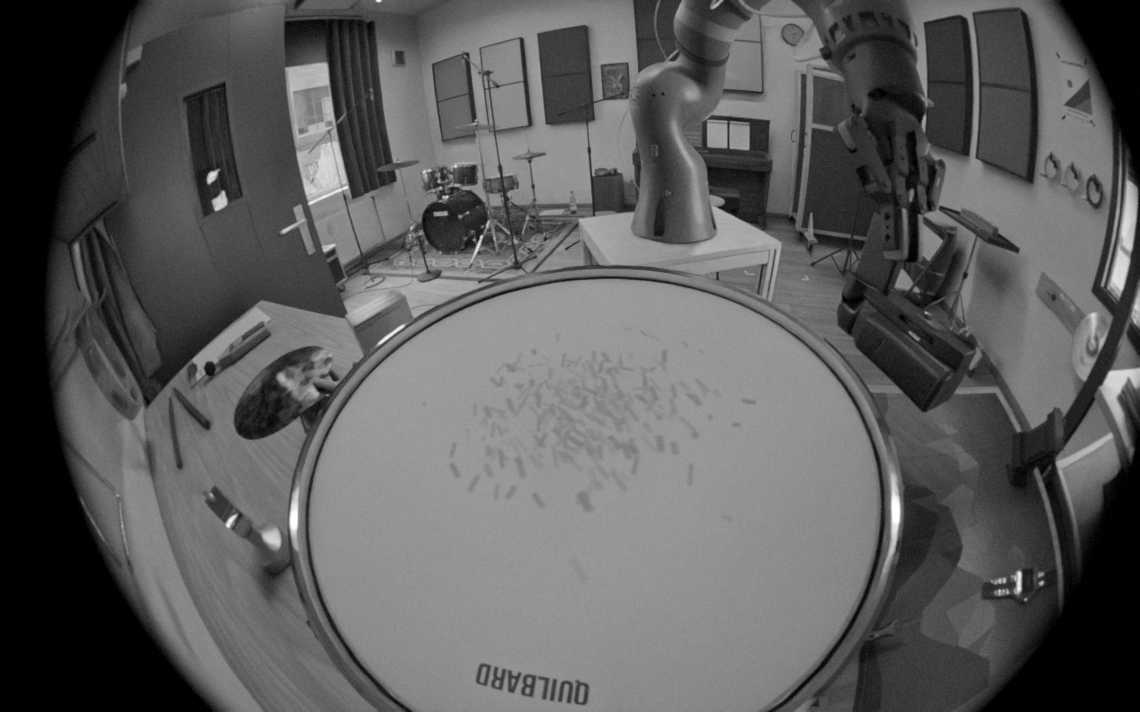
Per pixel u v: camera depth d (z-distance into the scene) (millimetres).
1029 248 849
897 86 148
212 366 436
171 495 167
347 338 552
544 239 3451
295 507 117
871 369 1531
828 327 1901
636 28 2976
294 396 399
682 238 814
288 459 306
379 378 227
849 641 60
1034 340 807
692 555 118
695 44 549
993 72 711
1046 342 689
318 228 2806
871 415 155
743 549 116
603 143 3932
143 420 257
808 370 205
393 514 135
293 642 112
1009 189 971
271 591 149
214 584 108
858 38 159
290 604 148
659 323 267
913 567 156
